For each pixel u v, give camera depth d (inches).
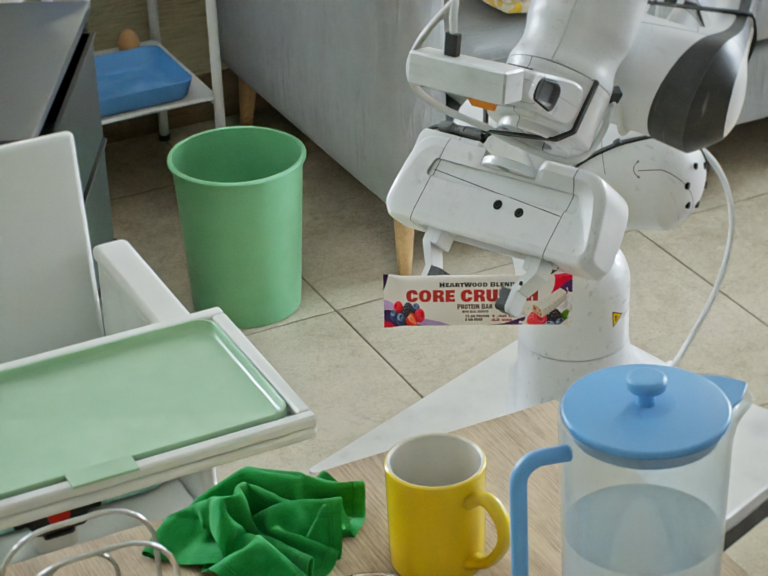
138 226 151.32
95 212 116.11
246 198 132.37
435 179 65.92
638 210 75.26
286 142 138.12
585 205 62.79
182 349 77.61
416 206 65.92
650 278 141.81
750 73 147.51
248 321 137.26
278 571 64.42
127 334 78.05
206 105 166.65
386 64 133.45
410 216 65.95
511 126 64.63
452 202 65.30
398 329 136.91
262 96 155.03
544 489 68.89
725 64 66.58
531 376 81.17
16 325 86.54
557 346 79.73
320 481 67.39
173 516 67.12
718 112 66.68
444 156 66.03
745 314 137.07
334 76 140.22
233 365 76.47
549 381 80.62
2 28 114.00
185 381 75.59
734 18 68.80
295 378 131.93
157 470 70.51
